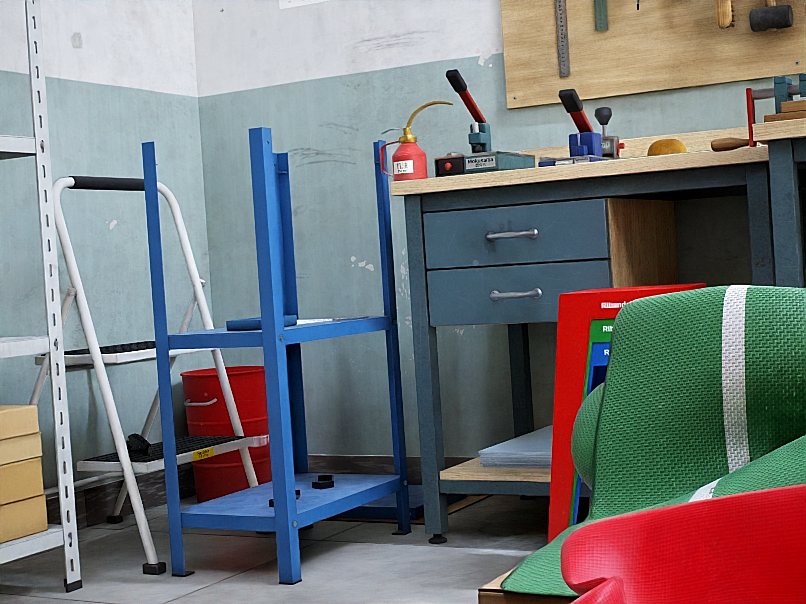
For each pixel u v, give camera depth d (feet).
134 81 11.767
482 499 11.055
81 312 9.214
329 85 11.882
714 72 10.165
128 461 9.117
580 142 9.502
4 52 10.370
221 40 12.423
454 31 11.261
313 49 11.943
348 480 9.831
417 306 9.421
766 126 7.309
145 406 11.703
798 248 7.355
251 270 12.395
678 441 3.148
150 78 11.968
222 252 12.544
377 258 11.739
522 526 9.872
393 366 9.796
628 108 10.561
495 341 11.230
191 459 9.541
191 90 12.503
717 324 3.147
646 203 9.493
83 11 11.208
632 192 8.641
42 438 10.556
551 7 10.776
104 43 11.430
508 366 11.185
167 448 8.906
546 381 11.026
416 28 11.433
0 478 8.236
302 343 12.165
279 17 12.100
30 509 8.478
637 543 2.209
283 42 12.093
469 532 9.780
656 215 9.691
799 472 2.612
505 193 9.075
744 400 3.075
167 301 12.045
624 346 3.350
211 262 12.612
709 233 10.301
